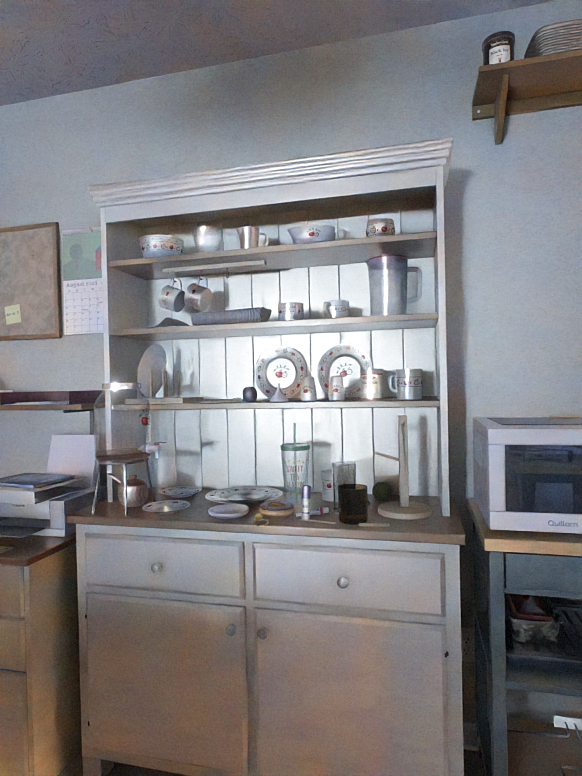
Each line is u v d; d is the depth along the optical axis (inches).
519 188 65.27
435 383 67.67
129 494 64.79
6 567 60.16
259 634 55.51
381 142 69.50
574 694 48.03
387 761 53.31
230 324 64.46
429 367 67.84
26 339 83.22
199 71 75.96
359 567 53.74
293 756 55.86
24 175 83.93
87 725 63.26
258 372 72.92
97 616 61.76
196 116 76.19
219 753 58.04
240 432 74.62
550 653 51.18
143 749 60.47
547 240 64.55
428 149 56.94
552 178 64.30
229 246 74.61
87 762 63.34
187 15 65.04
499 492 50.15
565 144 63.87
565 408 64.32
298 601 55.46
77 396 73.45
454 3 63.99
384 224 61.47
